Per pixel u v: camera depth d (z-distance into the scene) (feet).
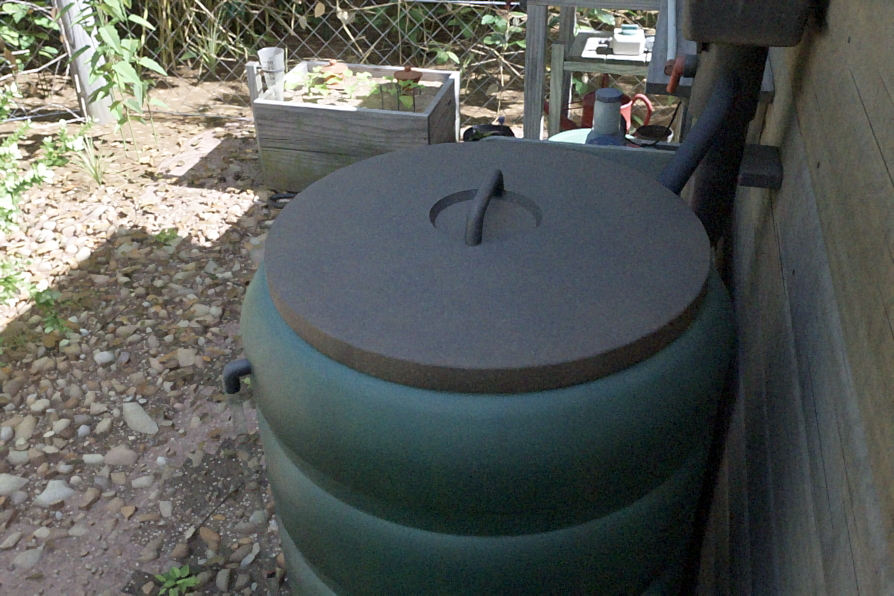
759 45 2.908
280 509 2.611
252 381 2.399
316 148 8.687
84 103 10.499
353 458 2.096
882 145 1.911
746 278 4.084
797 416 2.471
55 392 6.473
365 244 2.351
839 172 2.313
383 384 2.047
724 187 3.468
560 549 2.187
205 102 10.586
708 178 3.442
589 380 2.039
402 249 2.314
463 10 10.869
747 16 2.852
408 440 2.011
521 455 1.986
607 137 5.947
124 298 7.526
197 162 9.766
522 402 1.992
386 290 2.170
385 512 2.200
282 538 2.789
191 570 4.988
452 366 1.958
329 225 2.460
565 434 1.998
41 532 5.252
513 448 1.985
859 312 1.915
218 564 5.105
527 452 1.987
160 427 6.083
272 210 8.644
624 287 2.171
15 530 5.341
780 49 3.980
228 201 8.955
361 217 2.481
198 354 6.826
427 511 2.143
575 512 2.162
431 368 1.969
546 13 6.530
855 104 2.310
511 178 2.660
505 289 2.154
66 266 7.840
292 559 2.716
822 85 2.735
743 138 3.382
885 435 1.610
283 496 2.510
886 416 1.619
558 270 2.219
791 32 2.850
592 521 2.205
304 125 8.574
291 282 2.243
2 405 6.338
